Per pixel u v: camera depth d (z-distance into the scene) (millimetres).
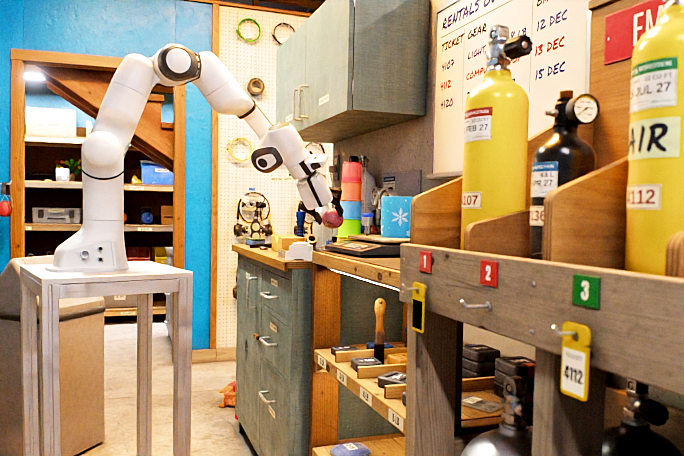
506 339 1637
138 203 5909
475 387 1495
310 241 2378
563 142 879
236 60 4185
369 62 2004
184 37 4056
